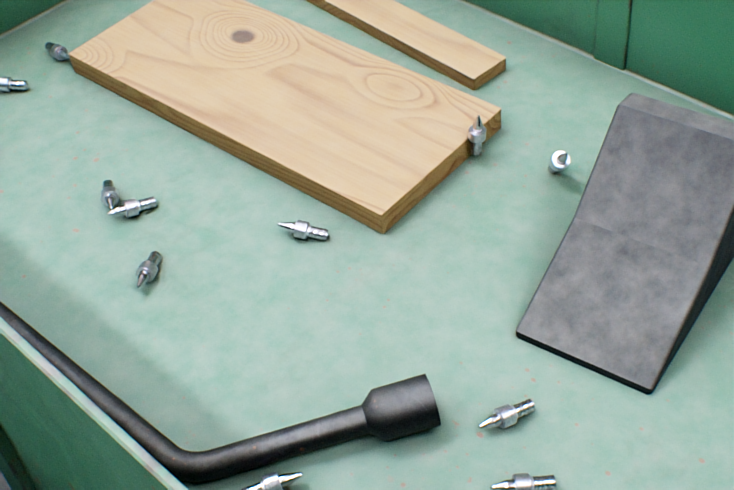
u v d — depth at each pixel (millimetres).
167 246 743
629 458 590
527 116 809
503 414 603
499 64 843
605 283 648
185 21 911
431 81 820
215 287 711
